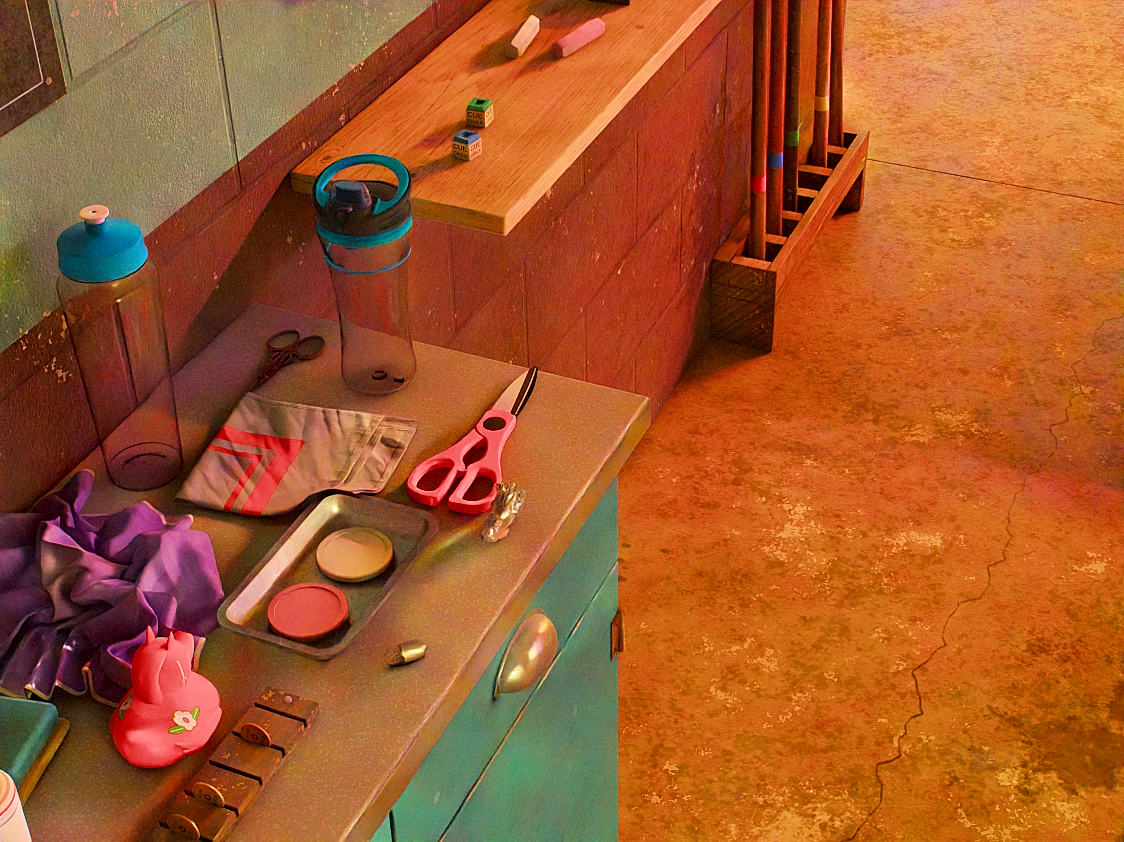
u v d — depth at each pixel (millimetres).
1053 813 2358
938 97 4089
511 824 1597
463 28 2022
